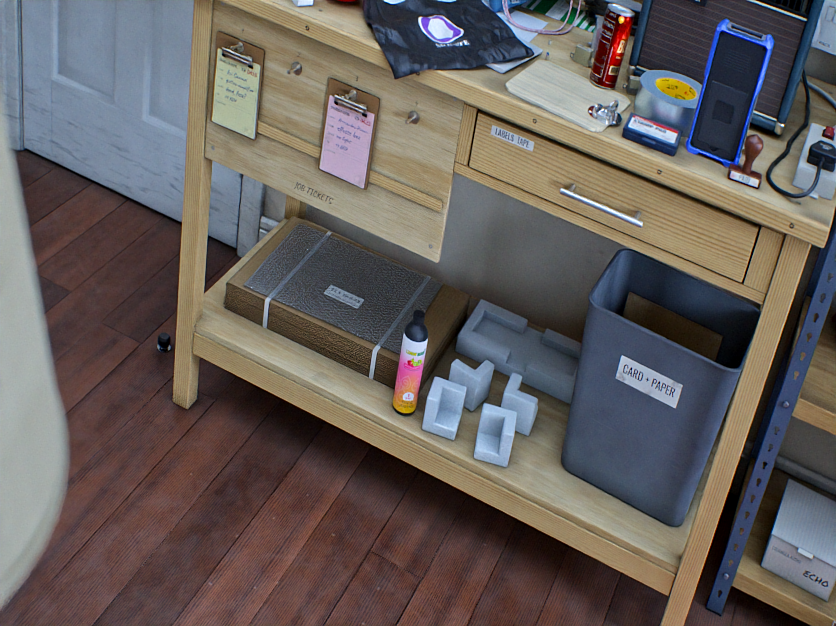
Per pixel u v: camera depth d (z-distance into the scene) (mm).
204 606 2335
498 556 2585
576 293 2884
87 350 2860
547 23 2393
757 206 1963
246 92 2349
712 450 2656
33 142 3468
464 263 2989
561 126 2059
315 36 2201
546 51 2283
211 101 2393
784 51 2104
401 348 2498
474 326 2781
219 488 2589
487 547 2600
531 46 2260
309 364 2629
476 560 2564
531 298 2943
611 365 2346
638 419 2366
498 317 2831
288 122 2344
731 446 2186
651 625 2512
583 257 2839
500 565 2566
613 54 2156
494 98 2093
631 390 2346
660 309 2501
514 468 2488
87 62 3273
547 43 2314
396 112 2230
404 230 2323
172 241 3279
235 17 2304
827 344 2474
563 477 2494
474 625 2424
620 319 2289
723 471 2213
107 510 2481
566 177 2126
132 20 3148
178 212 3331
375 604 2418
